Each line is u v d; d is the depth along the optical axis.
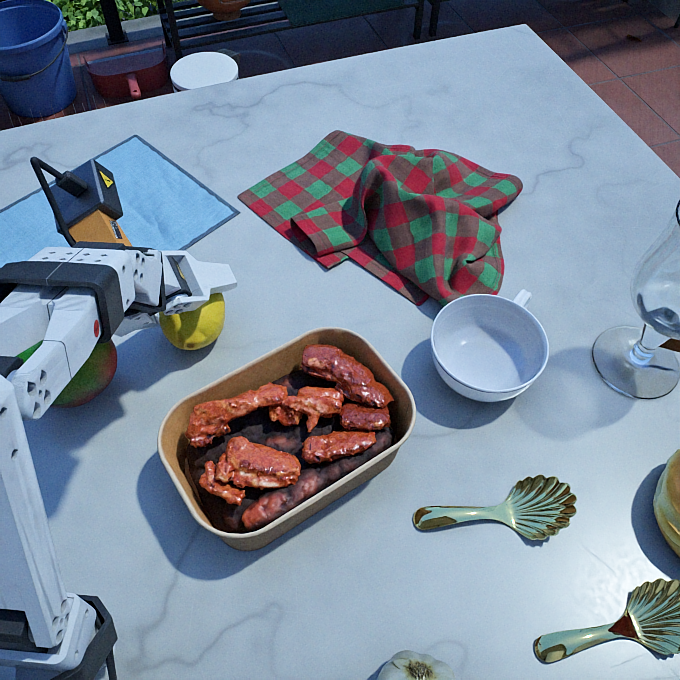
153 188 0.659
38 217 0.634
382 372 0.482
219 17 2.016
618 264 0.609
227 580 0.439
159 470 0.485
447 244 0.586
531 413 0.516
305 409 0.459
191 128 0.718
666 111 2.001
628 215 0.648
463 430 0.507
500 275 0.594
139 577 0.439
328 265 0.596
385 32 2.234
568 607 0.431
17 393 0.264
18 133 0.711
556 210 0.650
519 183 0.648
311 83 0.769
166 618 0.424
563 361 0.545
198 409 0.448
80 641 0.326
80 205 0.439
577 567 0.447
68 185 0.431
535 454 0.496
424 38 2.215
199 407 0.448
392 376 0.472
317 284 0.590
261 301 0.578
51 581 0.293
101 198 0.434
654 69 2.135
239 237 0.623
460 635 0.421
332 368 0.471
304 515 0.448
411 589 0.437
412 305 0.578
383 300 0.581
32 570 0.274
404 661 0.388
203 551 0.450
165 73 2.019
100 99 1.996
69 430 0.503
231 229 0.629
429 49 0.815
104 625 0.346
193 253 0.610
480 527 0.463
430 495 0.476
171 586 0.436
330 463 0.447
